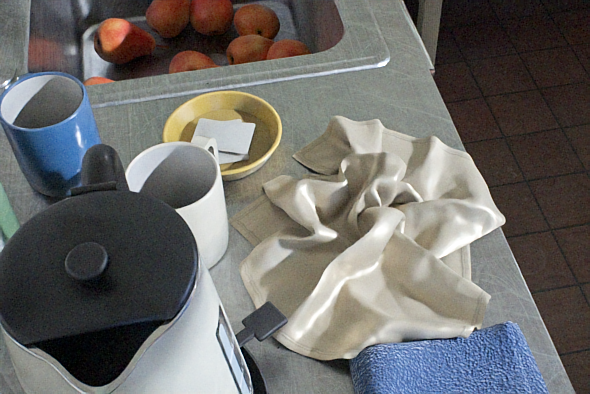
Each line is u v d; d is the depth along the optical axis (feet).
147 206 1.602
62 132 2.383
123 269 1.489
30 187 2.612
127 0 4.293
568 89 7.267
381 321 2.157
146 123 2.801
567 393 2.107
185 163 2.360
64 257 1.509
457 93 7.253
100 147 1.787
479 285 2.335
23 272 1.494
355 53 3.023
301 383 2.137
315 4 3.677
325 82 2.929
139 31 4.044
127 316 1.440
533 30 7.834
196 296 1.524
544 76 7.387
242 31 4.081
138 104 2.866
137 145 2.731
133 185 2.280
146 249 1.521
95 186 1.649
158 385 1.514
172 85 2.915
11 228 2.241
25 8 3.239
